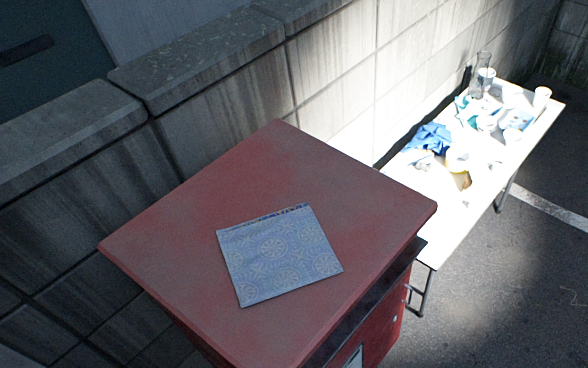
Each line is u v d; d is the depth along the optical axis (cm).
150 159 88.9
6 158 69.8
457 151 171.4
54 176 75.5
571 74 321.4
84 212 82.9
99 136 76.5
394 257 79.8
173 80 83.5
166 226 81.6
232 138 105.2
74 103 78.7
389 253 78.4
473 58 211.6
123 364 115.2
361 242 79.8
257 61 99.1
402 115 178.4
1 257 74.6
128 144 83.1
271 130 98.7
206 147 99.8
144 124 84.5
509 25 230.9
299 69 112.3
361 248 79.0
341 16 115.1
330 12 109.3
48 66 235.2
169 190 97.3
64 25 231.7
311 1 103.6
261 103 107.2
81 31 239.5
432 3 151.0
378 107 158.0
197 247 78.7
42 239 78.8
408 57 157.0
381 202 85.8
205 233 80.7
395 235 80.9
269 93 107.7
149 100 81.0
